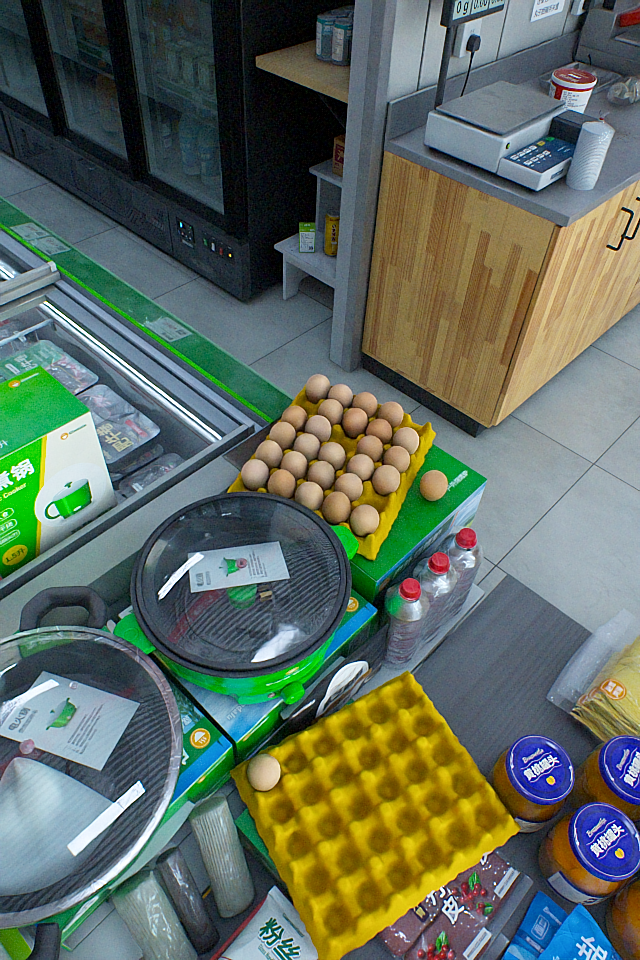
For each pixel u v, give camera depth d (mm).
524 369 2168
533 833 961
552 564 2041
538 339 2104
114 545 1004
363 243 2192
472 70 2093
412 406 2481
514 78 2271
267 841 854
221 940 863
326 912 808
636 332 2841
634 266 2446
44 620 930
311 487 1009
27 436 886
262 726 919
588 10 2316
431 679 1108
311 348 2681
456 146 1858
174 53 2547
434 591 1028
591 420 2470
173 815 852
